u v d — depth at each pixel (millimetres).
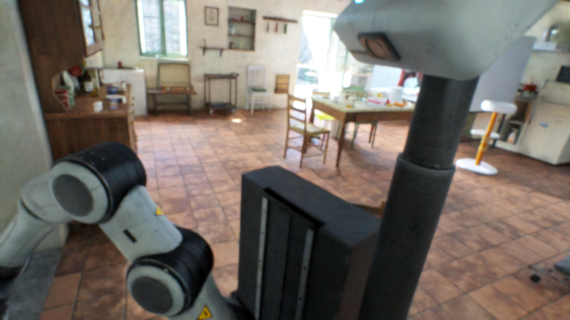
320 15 6742
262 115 5976
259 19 5860
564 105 4242
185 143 4098
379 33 207
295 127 3684
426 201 268
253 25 6015
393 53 211
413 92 5692
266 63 6253
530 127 4636
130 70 4978
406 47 195
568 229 2749
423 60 191
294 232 440
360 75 6883
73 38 1754
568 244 2512
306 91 9458
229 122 5298
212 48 5527
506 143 5014
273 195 609
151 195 2730
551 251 2399
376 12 210
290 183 506
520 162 4461
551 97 4367
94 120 1957
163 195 2748
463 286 1957
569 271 1941
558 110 4306
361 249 385
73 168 345
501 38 163
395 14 188
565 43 4631
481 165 4074
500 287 1974
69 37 1744
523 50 4350
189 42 5493
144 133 4359
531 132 4630
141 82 5052
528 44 4348
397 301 313
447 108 242
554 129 4366
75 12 1713
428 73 201
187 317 401
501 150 4977
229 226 2378
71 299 1632
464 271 2094
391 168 3824
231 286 1804
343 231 387
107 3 4784
